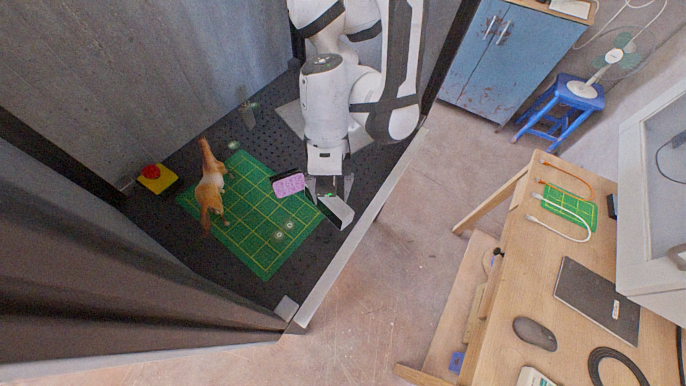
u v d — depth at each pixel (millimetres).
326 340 1276
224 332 222
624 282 486
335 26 557
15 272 66
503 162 1991
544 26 1506
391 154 794
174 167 721
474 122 2224
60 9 426
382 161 776
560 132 2215
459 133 2140
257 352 1233
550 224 819
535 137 2166
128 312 120
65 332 87
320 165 446
